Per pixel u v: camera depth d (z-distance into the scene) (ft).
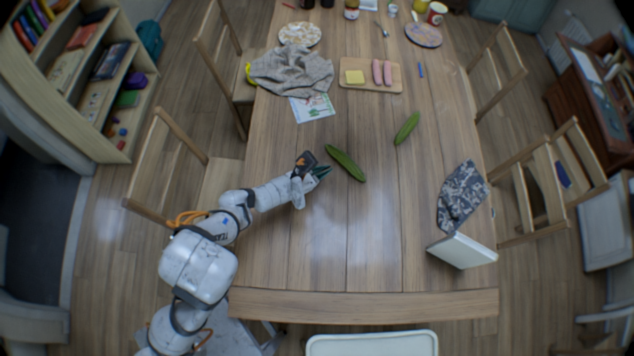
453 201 3.110
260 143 3.379
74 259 5.131
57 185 5.770
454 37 7.615
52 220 5.431
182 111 6.486
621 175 3.904
